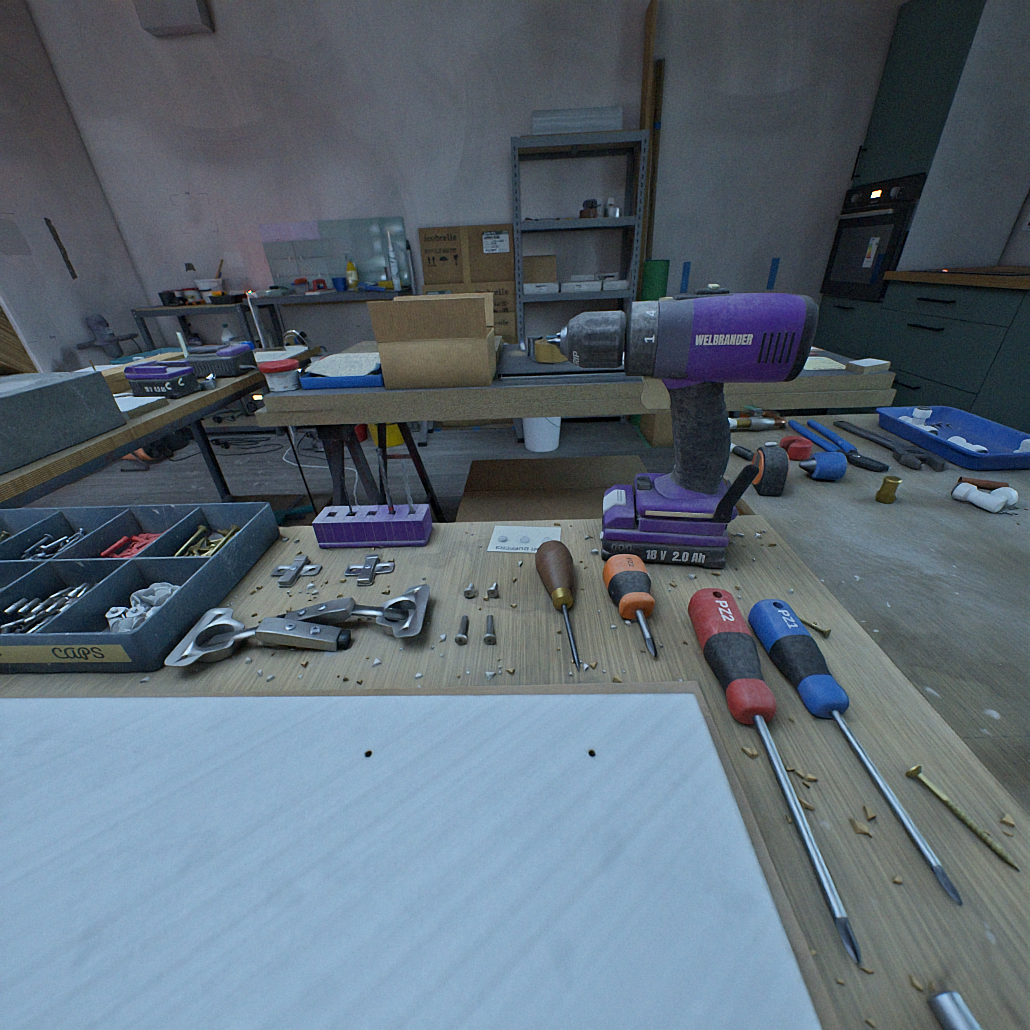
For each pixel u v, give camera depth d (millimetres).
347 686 322
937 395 2210
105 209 2866
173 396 991
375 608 372
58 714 286
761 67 2497
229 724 275
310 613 365
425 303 975
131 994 173
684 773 238
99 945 186
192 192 2850
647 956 176
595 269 3021
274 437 3224
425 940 183
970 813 234
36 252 2456
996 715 366
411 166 2759
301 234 2955
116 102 2633
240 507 493
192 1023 165
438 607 392
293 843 216
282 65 2536
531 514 1377
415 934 185
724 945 178
